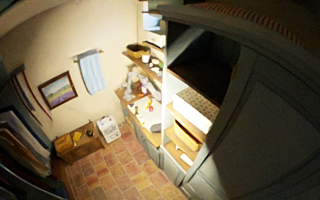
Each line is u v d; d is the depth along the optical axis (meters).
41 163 1.060
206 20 0.394
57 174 1.506
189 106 0.849
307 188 0.231
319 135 0.198
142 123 1.612
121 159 2.128
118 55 1.825
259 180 0.473
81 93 1.749
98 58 1.432
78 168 1.847
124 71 2.070
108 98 2.162
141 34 1.700
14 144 0.662
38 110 1.299
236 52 0.776
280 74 0.281
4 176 0.300
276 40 0.230
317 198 0.161
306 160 0.250
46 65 1.126
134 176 1.926
